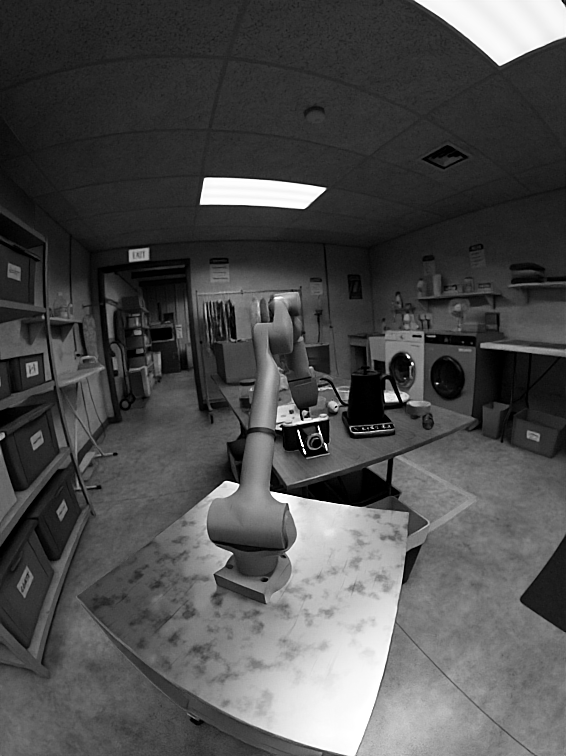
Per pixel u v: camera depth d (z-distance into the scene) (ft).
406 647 2.101
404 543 1.291
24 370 3.314
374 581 1.074
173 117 3.609
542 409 6.854
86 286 9.724
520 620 1.820
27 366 3.412
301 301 12.561
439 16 1.182
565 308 5.664
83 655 1.790
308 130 4.537
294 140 4.913
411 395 10.394
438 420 2.937
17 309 3.082
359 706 0.482
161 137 4.159
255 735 0.971
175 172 5.686
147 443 9.113
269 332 1.735
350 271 14.546
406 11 1.273
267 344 1.705
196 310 12.140
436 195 7.339
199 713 1.159
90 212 6.549
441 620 2.335
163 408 13.666
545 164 3.819
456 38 1.481
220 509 1.128
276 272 13.152
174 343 26.216
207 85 2.939
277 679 0.630
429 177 6.220
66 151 3.502
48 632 1.912
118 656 1.953
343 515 1.626
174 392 17.393
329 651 0.740
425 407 3.121
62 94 2.026
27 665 1.121
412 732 0.998
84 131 3.160
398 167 5.900
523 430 6.006
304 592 1.065
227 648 0.769
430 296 10.380
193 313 12.114
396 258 12.826
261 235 11.891
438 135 4.181
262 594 0.994
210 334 10.783
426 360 9.423
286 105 3.696
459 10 0.945
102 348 10.880
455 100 2.920
